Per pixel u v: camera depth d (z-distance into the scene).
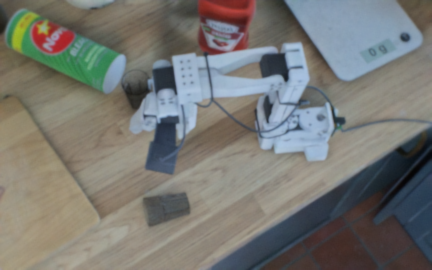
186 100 0.796
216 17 0.948
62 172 0.976
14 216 0.946
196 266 0.952
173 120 0.830
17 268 0.918
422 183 1.574
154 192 0.993
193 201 0.991
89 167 1.004
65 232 0.941
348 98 1.072
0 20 1.060
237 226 0.979
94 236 0.963
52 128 1.026
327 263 1.888
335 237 1.919
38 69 1.065
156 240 0.965
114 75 1.039
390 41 1.097
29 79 1.057
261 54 0.810
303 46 1.107
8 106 1.013
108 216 0.975
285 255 1.891
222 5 0.936
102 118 1.037
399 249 1.915
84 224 0.946
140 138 1.027
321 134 0.979
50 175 0.973
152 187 0.996
